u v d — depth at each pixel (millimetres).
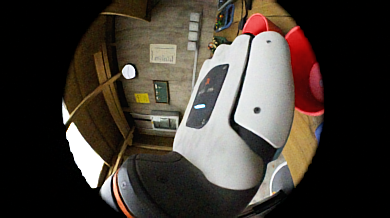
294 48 82
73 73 454
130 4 360
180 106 1407
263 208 365
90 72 728
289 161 127
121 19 673
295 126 134
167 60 1027
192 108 61
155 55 984
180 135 55
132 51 927
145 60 1007
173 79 1166
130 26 752
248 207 387
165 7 682
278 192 416
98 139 962
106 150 1127
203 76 76
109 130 1253
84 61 579
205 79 64
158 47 934
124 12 352
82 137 603
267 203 405
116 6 255
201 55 1008
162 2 642
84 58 564
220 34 644
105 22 638
